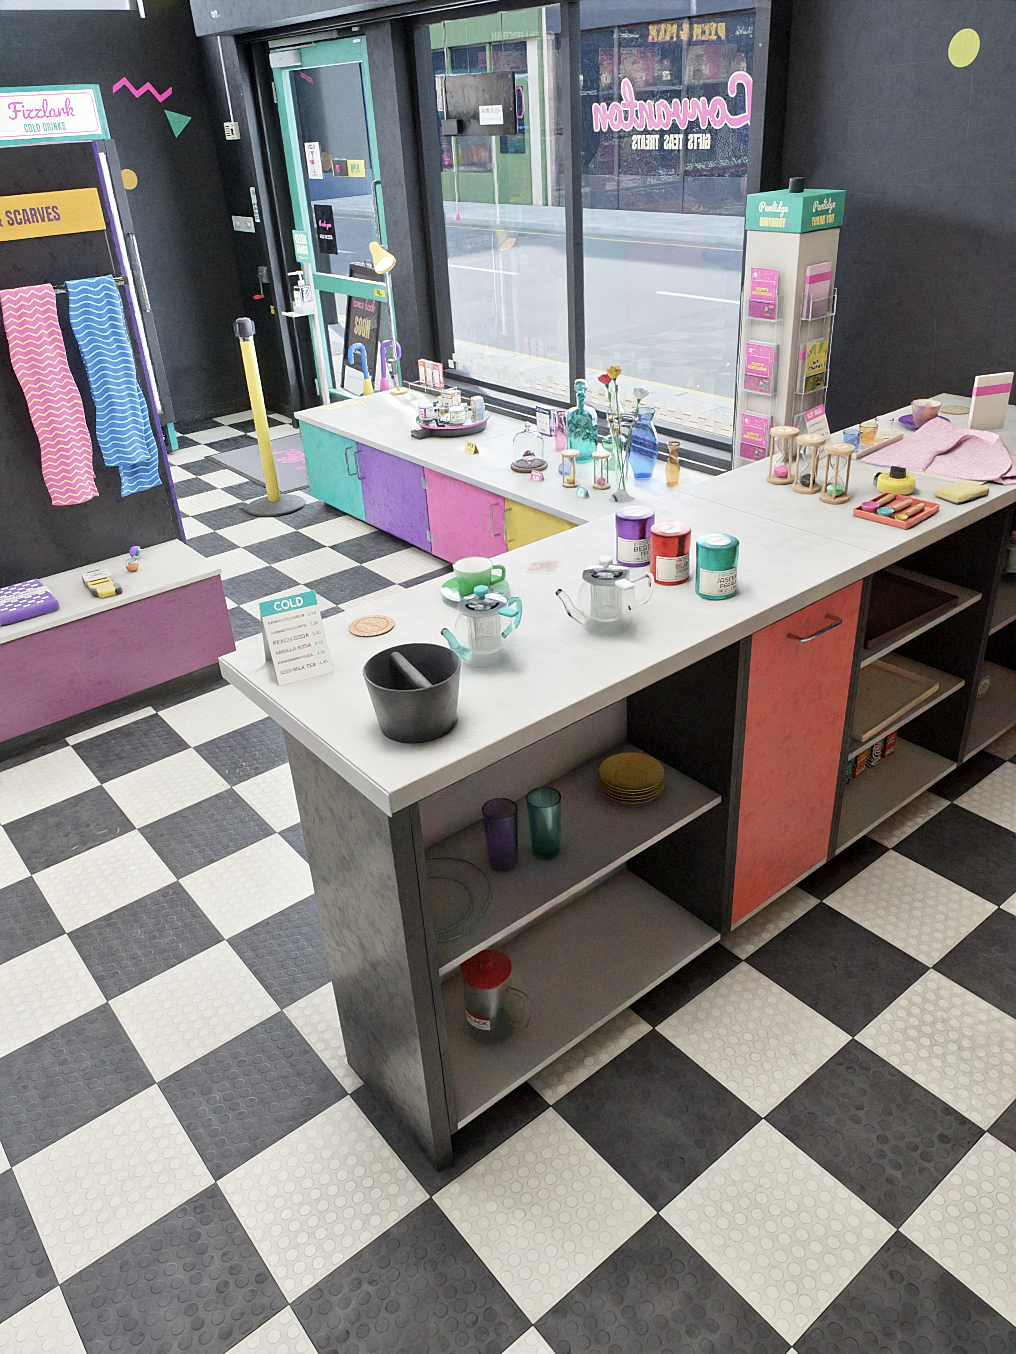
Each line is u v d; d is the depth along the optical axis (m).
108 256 3.308
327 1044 2.229
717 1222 1.832
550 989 2.204
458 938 1.823
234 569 4.596
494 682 1.741
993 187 2.845
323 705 1.705
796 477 2.474
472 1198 1.897
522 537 3.891
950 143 2.895
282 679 1.772
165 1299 1.765
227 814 2.984
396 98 4.774
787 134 3.279
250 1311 1.740
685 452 4.116
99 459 3.520
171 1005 2.351
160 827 2.946
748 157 3.300
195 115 6.183
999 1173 1.884
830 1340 1.650
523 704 1.673
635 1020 2.241
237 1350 1.686
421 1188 1.920
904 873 2.607
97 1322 1.738
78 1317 1.747
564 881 1.940
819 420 2.616
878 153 3.067
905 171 3.023
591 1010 2.148
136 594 3.378
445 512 4.264
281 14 4.750
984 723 3.012
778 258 3.104
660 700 2.200
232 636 3.670
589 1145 1.980
